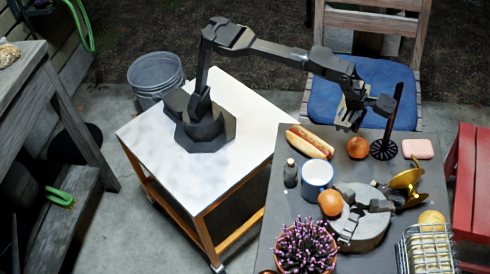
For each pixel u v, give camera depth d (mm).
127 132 1352
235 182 1175
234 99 1402
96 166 1649
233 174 1194
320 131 1184
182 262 1560
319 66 899
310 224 830
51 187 1504
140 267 1558
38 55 1158
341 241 869
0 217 1523
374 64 1493
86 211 1759
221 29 967
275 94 2132
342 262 912
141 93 1837
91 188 1592
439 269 743
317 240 851
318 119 1351
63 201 1505
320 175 1054
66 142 2058
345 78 878
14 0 1681
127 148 1342
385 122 1297
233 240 1391
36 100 1186
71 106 1393
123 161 1934
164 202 1520
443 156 1757
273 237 976
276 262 830
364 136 1154
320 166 1024
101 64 2479
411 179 957
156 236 1648
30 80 1147
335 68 878
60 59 2150
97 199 1799
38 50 1155
